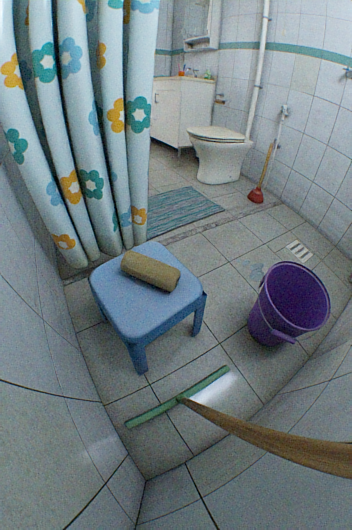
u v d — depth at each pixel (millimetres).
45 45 189
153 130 1958
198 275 904
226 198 1354
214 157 1271
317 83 654
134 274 481
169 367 641
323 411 239
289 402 411
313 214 1195
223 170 1407
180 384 602
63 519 70
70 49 220
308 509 59
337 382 290
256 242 1068
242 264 956
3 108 244
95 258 767
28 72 259
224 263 956
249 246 1044
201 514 143
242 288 864
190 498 206
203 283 876
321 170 990
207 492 207
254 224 1178
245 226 1158
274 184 1408
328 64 495
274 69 828
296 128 993
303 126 938
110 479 233
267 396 561
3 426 116
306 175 1115
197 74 1363
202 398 570
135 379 607
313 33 394
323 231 1166
